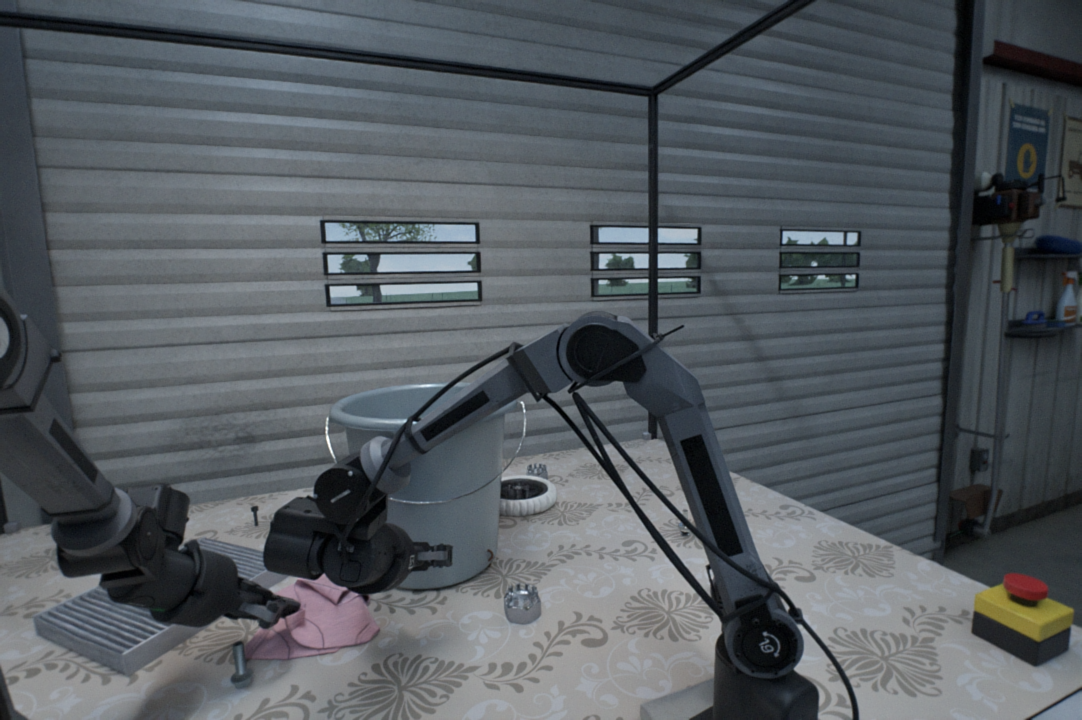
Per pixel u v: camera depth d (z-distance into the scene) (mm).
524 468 1289
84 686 591
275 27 1243
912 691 554
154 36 982
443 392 487
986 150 2322
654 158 1400
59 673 612
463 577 782
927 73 2087
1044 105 2446
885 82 2014
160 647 640
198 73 1204
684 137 1691
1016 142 2392
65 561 428
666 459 1326
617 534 934
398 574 557
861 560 820
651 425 1491
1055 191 2556
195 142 1216
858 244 2019
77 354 1164
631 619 694
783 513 997
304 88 1284
